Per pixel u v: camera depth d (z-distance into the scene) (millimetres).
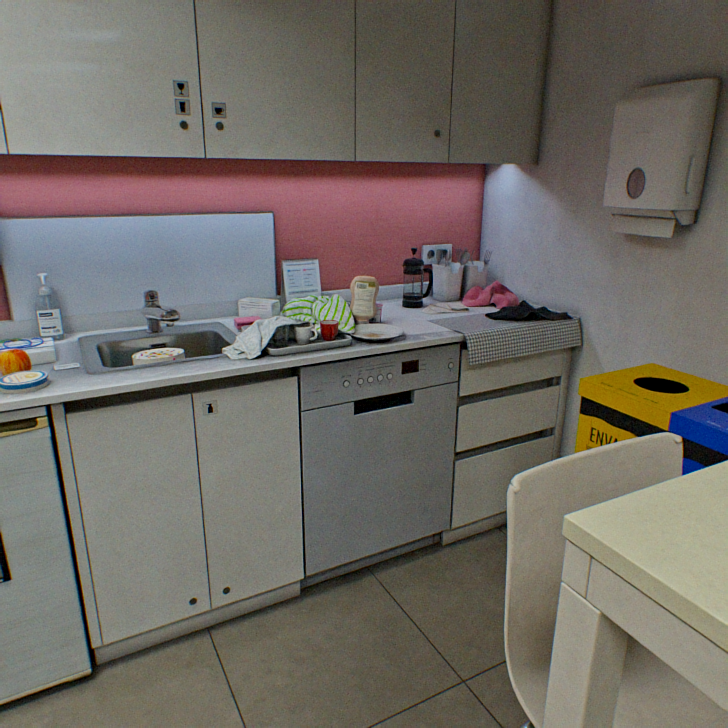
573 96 2120
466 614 1941
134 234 1960
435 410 2033
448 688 1660
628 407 1565
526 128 2234
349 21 1802
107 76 1538
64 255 1877
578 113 2111
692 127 1660
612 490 903
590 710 523
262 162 2114
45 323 1833
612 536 475
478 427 2159
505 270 2565
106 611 1650
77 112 1528
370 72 1878
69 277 1901
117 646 1745
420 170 2434
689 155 1684
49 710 1583
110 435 1523
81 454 1501
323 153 1876
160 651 1781
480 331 2011
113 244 1937
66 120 1521
